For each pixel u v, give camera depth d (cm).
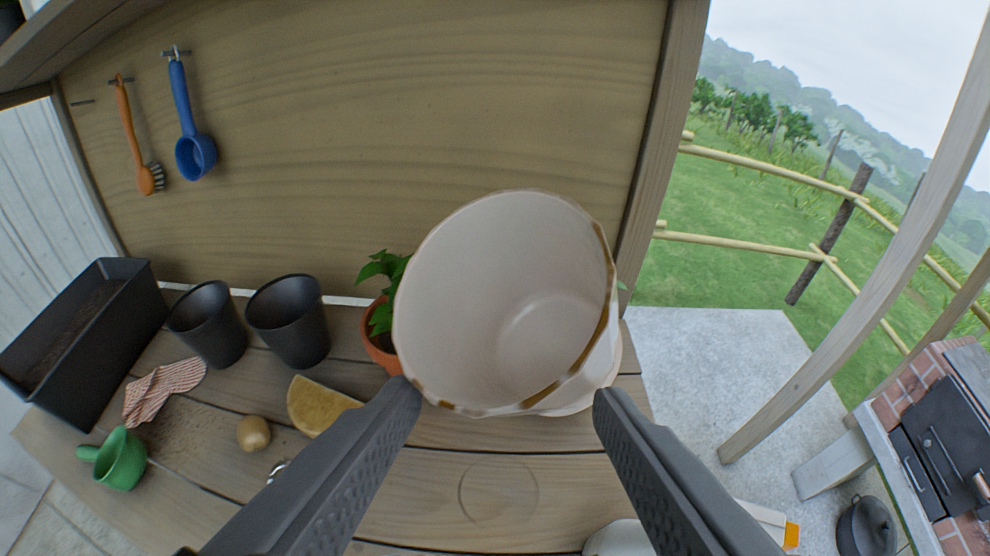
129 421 26.9
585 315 18.0
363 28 29.9
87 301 34.2
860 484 92.7
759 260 251.2
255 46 28.7
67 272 69.7
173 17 22.1
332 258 51.3
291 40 29.3
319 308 41.6
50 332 24.5
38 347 21.3
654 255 238.8
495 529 30.3
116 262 39.1
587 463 37.2
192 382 36.8
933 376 48.3
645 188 42.7
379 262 39.8
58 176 58.0
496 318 18.6
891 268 50.3
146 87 27.2
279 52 30.0
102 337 28.0
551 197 11.9
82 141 28.1
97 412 25.1
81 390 22.4
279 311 44.9
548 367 17.5
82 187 73.9
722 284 216.8
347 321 52.5
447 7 29.4
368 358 47.1
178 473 25.9
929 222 38.3
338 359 46.7
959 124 26.1
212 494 25.8
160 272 51.9
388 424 8.3
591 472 36.2
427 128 38.7
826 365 70.5
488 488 34.1
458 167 42.3
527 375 17.8
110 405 28.1
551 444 39.1
